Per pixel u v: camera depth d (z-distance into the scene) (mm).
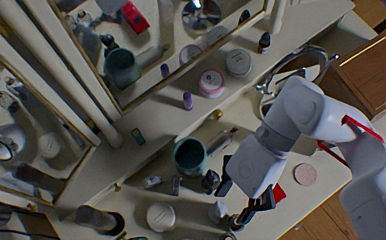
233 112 1070
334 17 1040
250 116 1062
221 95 996
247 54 975
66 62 738
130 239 706
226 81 1007
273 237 963
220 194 876
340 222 1684
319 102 664
